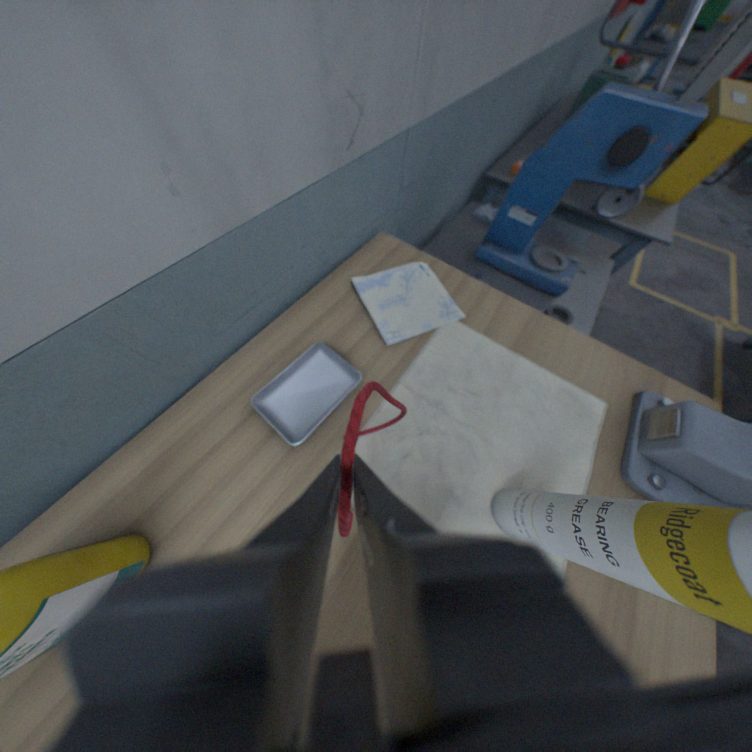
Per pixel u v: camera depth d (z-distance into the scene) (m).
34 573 0.172
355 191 0.427
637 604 0.260
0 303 0.179
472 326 0.426
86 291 0.214
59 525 0.267
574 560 0.187
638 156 0.433
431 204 0.741
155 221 0.226
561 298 0.689
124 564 0.228
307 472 0.304
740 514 0.110
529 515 0.225
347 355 0.386
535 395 0.367
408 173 0.536
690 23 0.380
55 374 0.228
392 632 0.054
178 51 0.181
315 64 0.262
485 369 0.385
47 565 0.181
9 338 0.192
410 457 0.318
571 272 0.677
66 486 0.298
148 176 0.205
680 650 0.245
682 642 0.247
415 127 0.465
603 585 0.266
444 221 0.943
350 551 0.269
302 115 0.280
